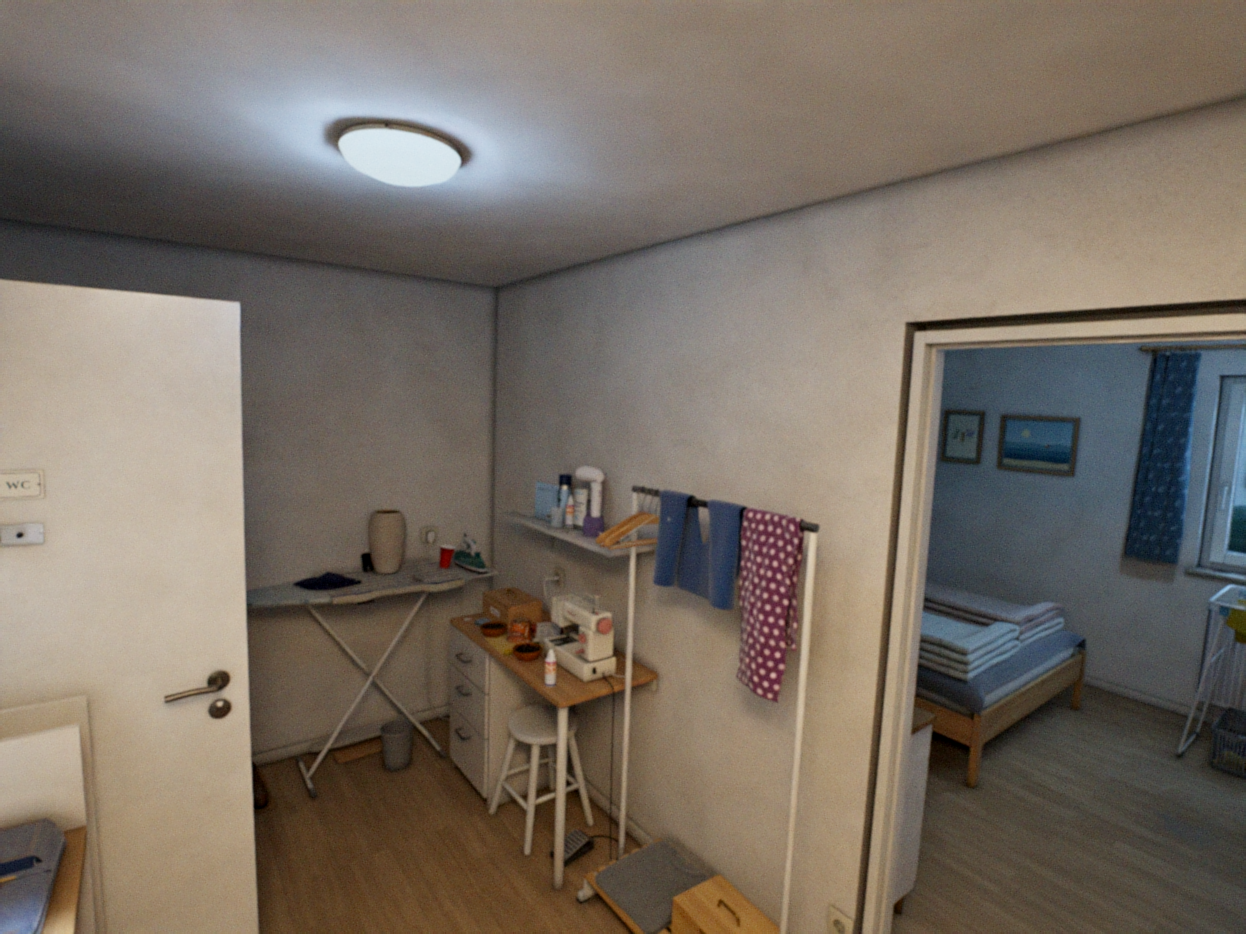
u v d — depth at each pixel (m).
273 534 2.974
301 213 2.141
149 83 1.227
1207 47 0.966
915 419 1.631
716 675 2.236
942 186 1.555
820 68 1.098
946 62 1.058
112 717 1.505
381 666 3.346
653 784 2.538
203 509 1.579
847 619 1.808
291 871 2.361
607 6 0.946
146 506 1.507
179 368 1.519
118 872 1.539
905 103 1.210
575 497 2.726
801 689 1.686
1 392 1.331
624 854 2.534
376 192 1.889
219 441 1.585
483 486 3.595
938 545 5.097
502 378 3.493
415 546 3.393
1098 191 1.297
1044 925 2.226
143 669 1.534
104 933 1.469
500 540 3.571
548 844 2.575
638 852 2.348
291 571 3.037
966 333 1.522
